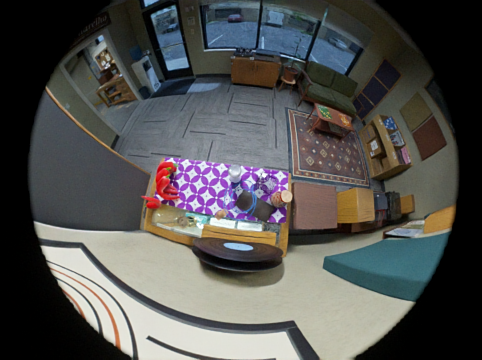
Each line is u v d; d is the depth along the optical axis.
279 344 0.051
